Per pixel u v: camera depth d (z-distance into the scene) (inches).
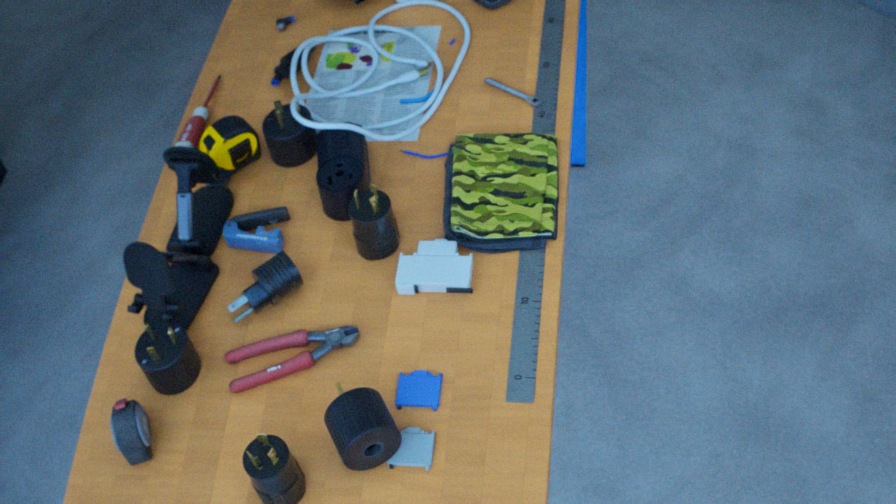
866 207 91.48
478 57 53.65
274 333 46.49
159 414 44.94
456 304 46.86
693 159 93.77
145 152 96.53
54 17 108.38
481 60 53.54
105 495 43.37
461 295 47.05
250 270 48.01
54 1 109.99
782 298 87.27
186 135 50.63
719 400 83.32
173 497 43.27
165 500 43.22
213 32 104.04
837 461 81.02
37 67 104.23
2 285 90.45
